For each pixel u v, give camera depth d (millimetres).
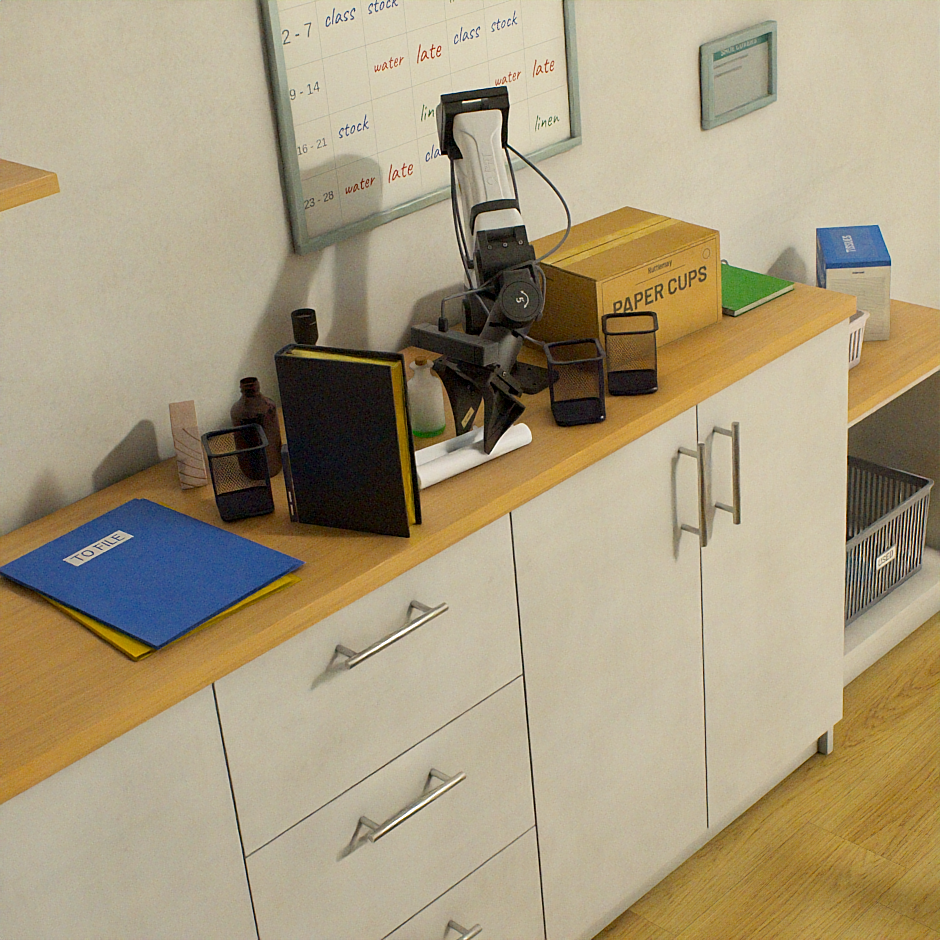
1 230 2152
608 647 2514
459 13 2601
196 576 2088
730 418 2583
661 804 2737
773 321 2663
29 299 2208
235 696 1998
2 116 2111
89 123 2201
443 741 2297
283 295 2512
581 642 2462
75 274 2247
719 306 2664
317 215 2506
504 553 2283
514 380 2279
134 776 1920
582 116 2876
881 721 3222
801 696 2972
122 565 2129
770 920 2775
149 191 2295
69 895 1898
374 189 2573
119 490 2343
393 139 2573
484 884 2451
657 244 2580
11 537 2249
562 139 2844
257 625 1997
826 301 2715
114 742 1885
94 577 2109
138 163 2271
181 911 2030
